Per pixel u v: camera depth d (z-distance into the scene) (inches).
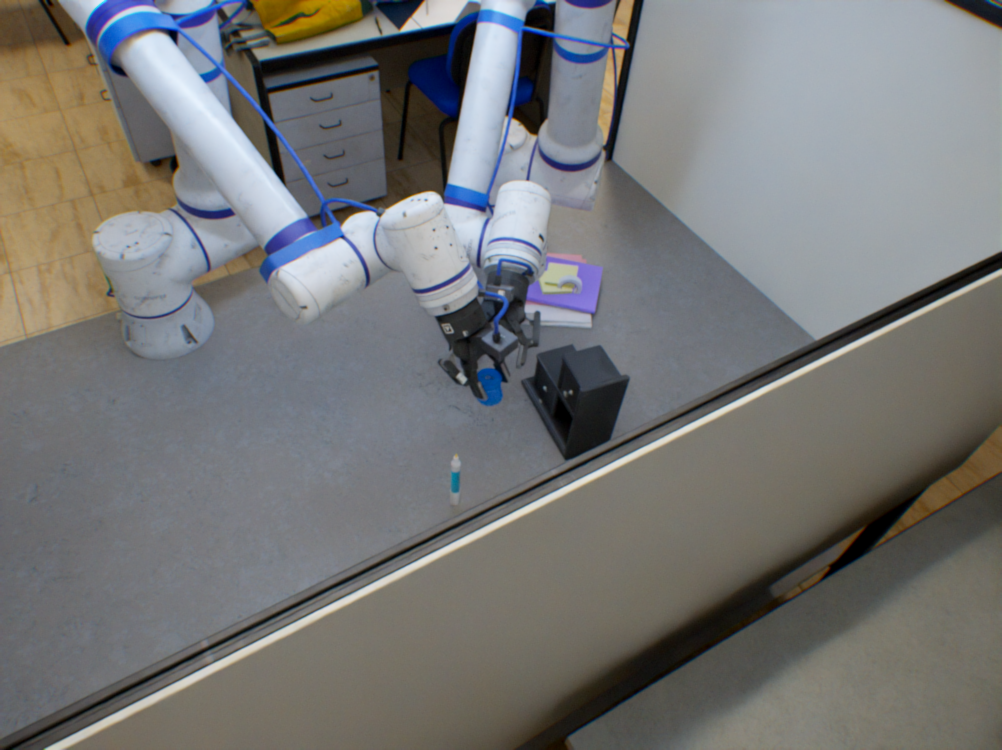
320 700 25.64
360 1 108.25
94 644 51.87
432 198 44.10
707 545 38.86
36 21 162.08
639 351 72.32
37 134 136.49
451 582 24.55
